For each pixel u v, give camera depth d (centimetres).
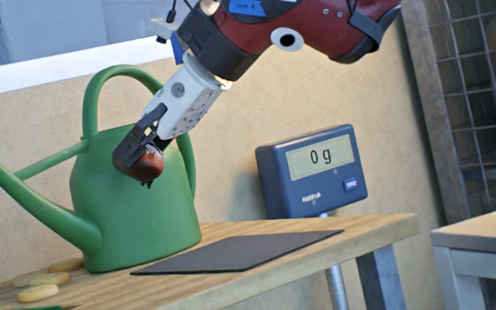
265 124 229.2
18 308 156.8
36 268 195.8
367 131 245.6
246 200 224.1
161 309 140.0
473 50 262.1
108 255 174.3
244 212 223.5
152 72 214.6
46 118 200.2
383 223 164.7
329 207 224.6
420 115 255.8
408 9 249.2
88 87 180.3
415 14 248.0
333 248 157.6
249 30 147.1
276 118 231.1
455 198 248.7
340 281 226.6
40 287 167.5
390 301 167.0
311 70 238.1
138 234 174.8
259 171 222.4
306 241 161.2
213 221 218.9
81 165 176.7
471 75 267.5
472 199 262.7
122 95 210.1
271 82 231.4
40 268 196.2
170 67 217.1
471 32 269.2
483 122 268.1
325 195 224.2
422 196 253.2
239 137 224.9
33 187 197.2
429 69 247.7
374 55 249.5
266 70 231.0
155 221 176.3
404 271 247.3
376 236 162.7
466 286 126.0
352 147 230.0
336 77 242.1
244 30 147.3
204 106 156.7
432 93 248.3
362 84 246.3
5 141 195.1
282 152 219.1
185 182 183.7
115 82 209.5
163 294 147.6
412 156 252.8
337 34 148.8
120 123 209.1
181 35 153.0
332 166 226.1
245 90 227.2
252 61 151.1
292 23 147.0
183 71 152.2
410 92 254.8
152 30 156.2
